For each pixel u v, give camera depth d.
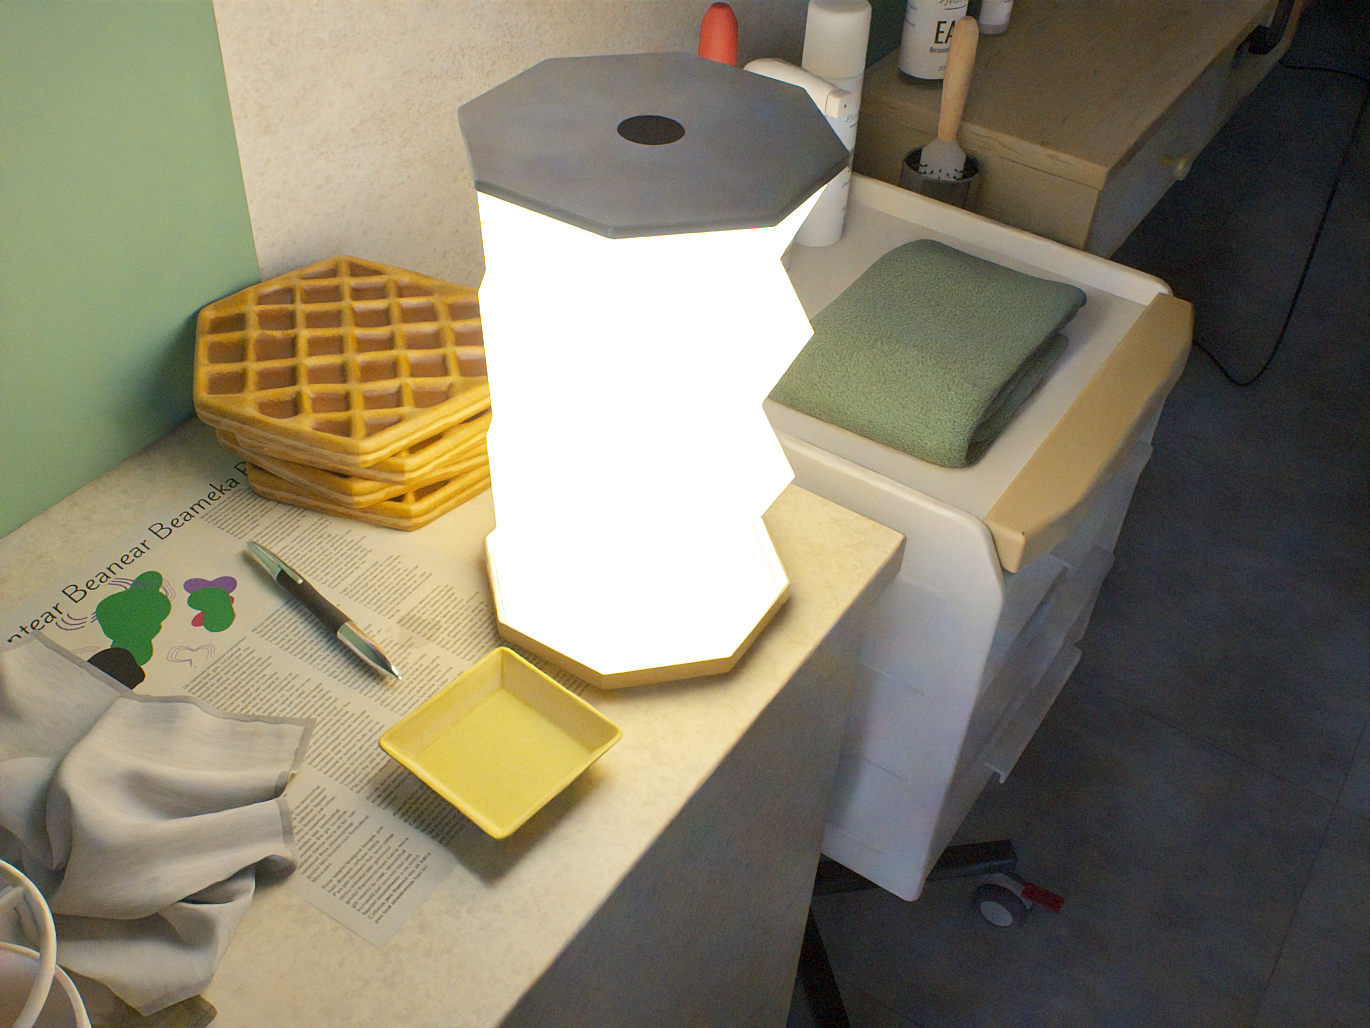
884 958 1.601
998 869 1.580
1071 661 1.218
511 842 0.637
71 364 0.761
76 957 0.574
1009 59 1.534
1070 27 1.615
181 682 0.700
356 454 0.744
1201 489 2.274
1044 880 1.691
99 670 0.701
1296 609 2.070
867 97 1.457
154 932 0.590
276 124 0.844
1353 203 3.061
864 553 0.796
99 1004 0.565
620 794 0.661
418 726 0.667
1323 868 1.719
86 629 0.724
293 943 0.593
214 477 0.820
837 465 0.905
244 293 0.834
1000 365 0.967
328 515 0.799
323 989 0.578
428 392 0.789
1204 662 1.979
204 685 0.699
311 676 0.707
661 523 0.649
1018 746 1.143
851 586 0.775
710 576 0.699
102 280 0.756
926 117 1.430
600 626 0.696
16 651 0.703
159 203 0.767
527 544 0.676
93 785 0.609
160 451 0.836
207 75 0.759
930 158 1.360
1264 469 2.322
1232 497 2.262
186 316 0.819
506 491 0.667
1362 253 2.893
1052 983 1.585
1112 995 1.576
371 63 0.891
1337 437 2.400
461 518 0.803
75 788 0.593
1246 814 1.778
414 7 0.903
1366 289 2.783
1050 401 1.004
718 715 0.700
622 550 0.648
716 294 0.585
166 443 0.842
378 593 0.754
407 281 0.865
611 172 0.558
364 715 0.689
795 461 0.923
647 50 1.159
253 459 0.795
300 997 0.574
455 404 0.776
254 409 0.758
